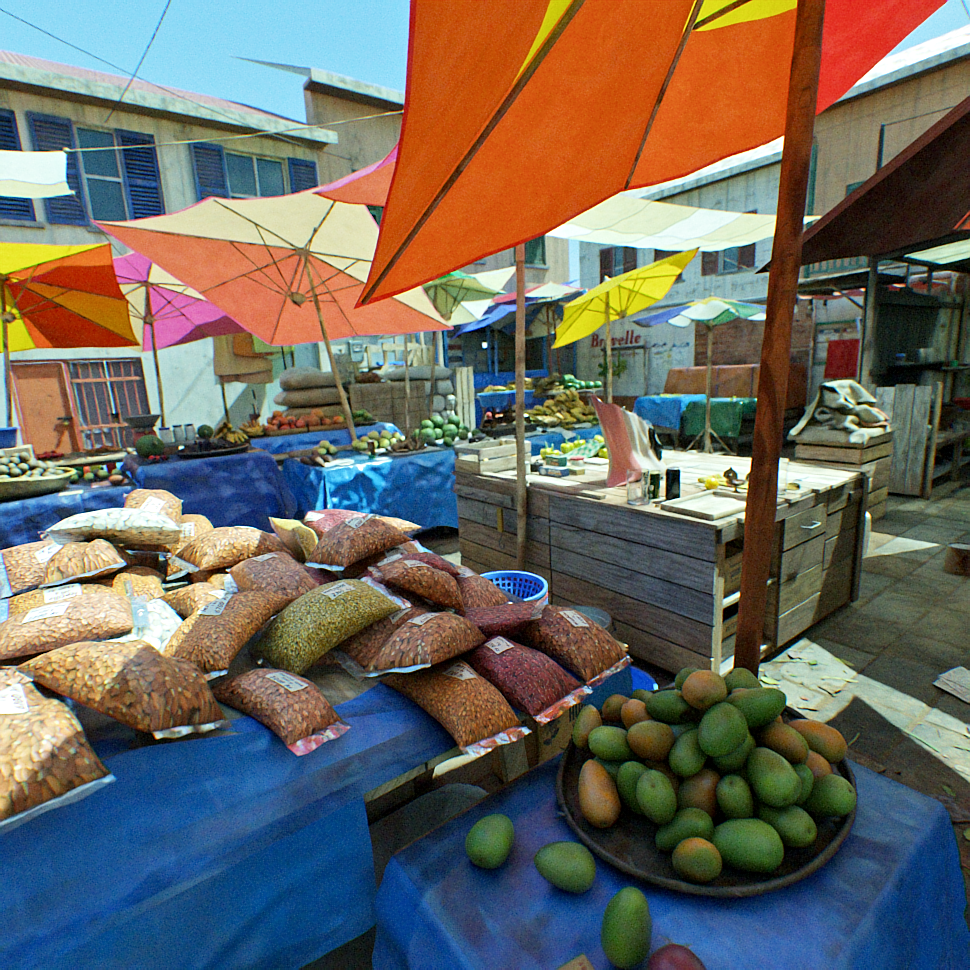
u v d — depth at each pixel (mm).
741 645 1142
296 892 761
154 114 7442
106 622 918
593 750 906
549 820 869
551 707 1748
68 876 675
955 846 865
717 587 2235
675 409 8444
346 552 1336
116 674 719
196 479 3845
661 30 1350
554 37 1161
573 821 828
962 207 1686
